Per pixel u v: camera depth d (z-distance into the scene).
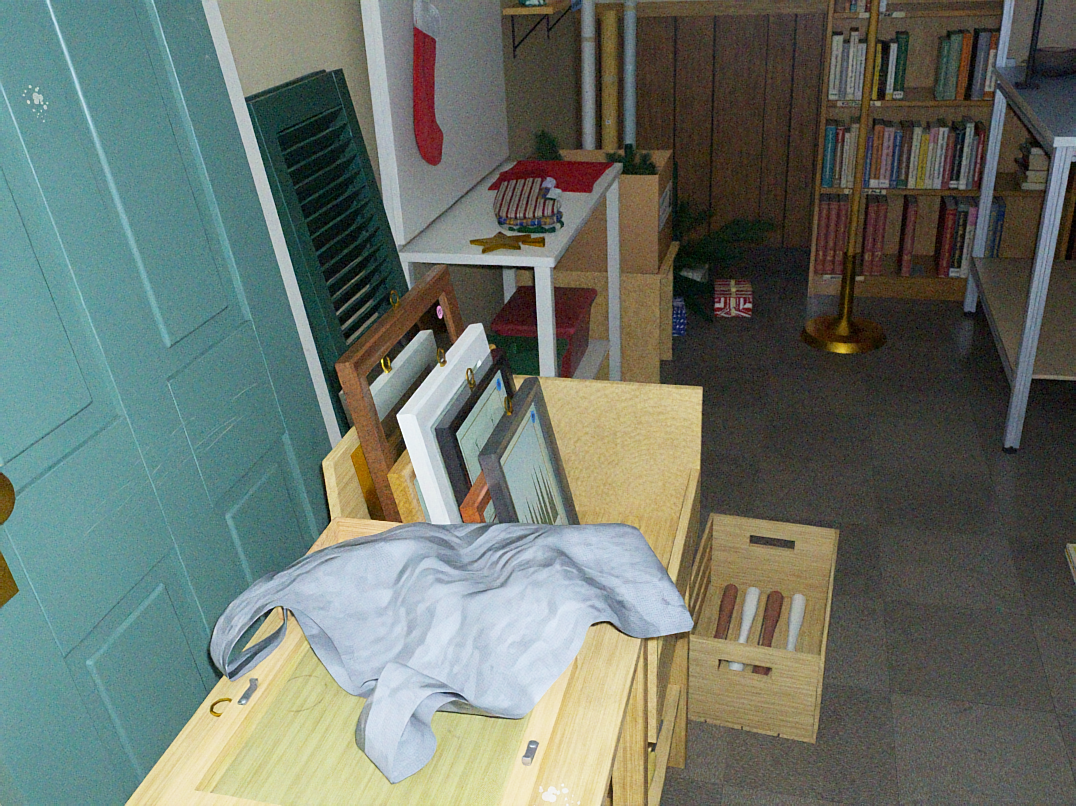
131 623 1.150
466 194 2.703
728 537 2.293
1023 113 2.950
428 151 2.236
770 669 2.081
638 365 3.239
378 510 1.304
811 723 1.910
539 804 0.877
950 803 1.790
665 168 3.093
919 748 1.907
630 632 1.022
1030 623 2.209
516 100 3.327
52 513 1.040
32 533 1.014
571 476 1.714
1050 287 3.356
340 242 1.906
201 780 0.891
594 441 1.673
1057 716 1.963
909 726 1.957
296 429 1.502
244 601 1.060
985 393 3.199
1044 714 1.969
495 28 2.803
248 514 1.381
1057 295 3.290
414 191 2.302
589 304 2.946
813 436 3.001
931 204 4.041
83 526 1.081
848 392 3.249
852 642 2.181
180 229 1.273
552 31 3.721
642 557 1.109
